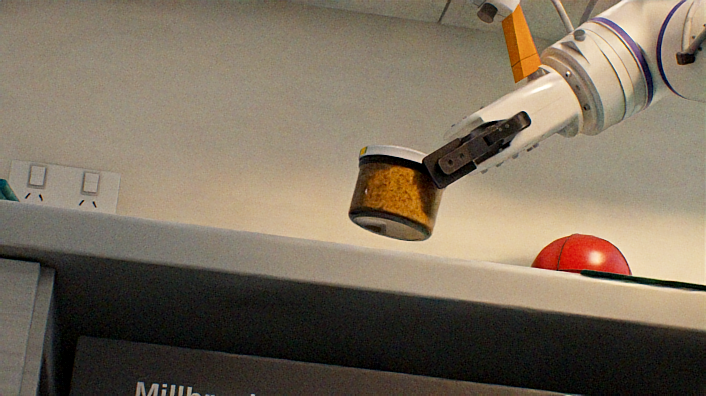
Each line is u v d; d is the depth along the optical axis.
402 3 1.759
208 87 1.730
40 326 1.045
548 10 1.746
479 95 1.779
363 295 1.061
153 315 1.156
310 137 1.730
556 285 1.070
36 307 1.049
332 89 1.753
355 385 1.053
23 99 1.691
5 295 1.028
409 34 1.791
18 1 1.728
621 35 1.426
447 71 1.783
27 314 1.027
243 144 1.714
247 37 1.758
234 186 1.697
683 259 1.752
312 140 1.729
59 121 1.690
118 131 1.696
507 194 1.744
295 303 1.094
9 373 1.012
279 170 1.711
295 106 1.739
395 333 1.148
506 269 1.069
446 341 1.157
